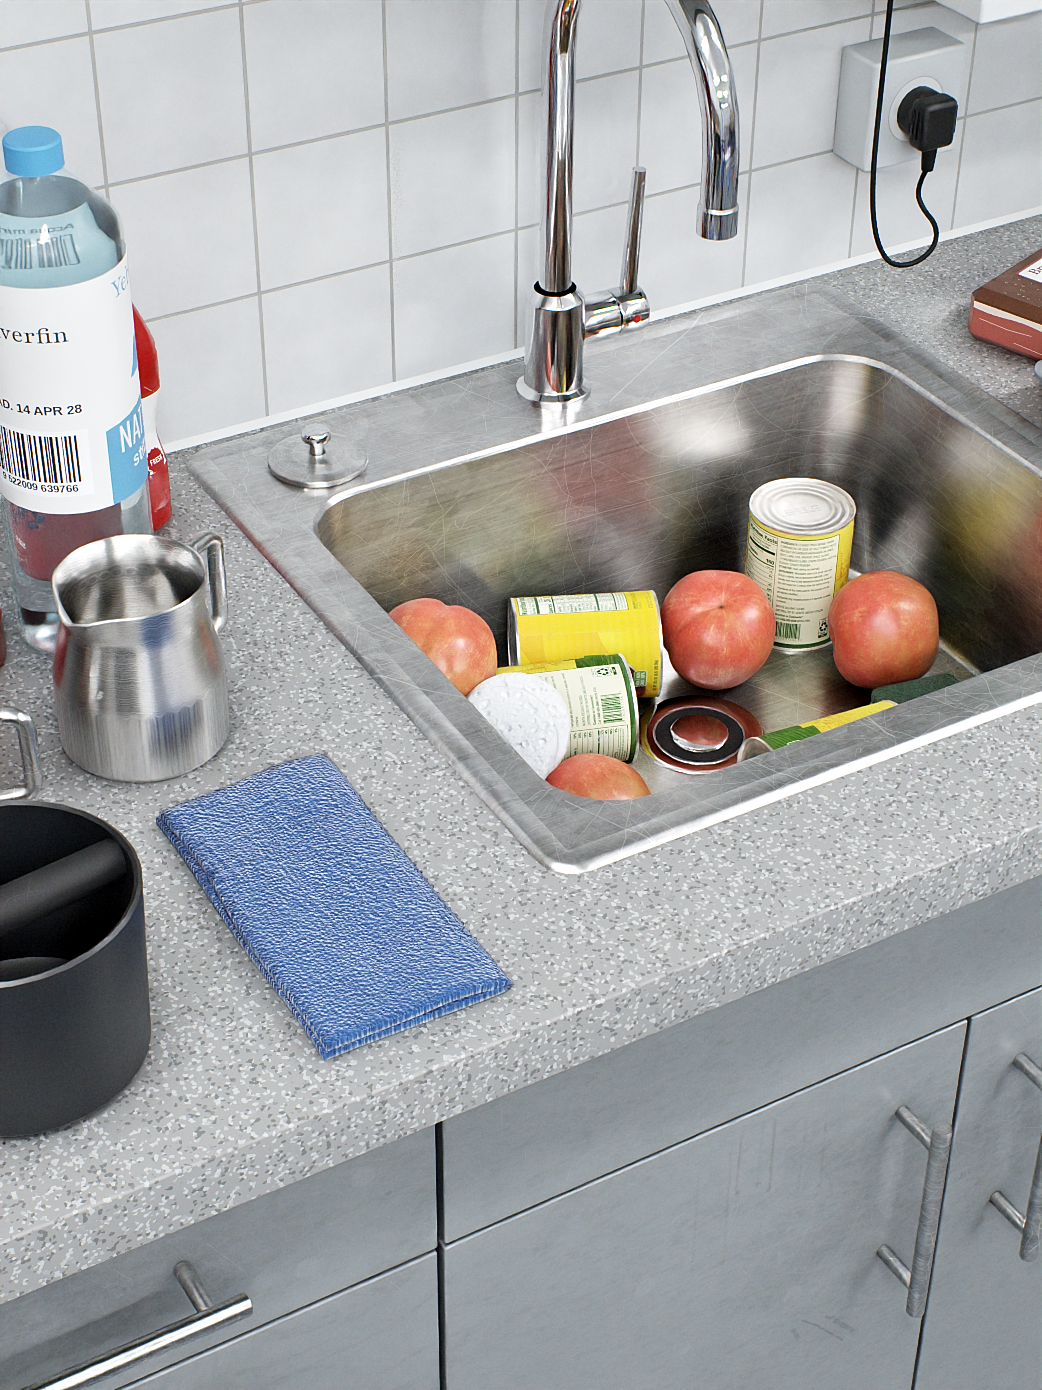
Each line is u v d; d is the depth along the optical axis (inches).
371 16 62.76
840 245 75.16
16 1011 44.02
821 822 53.96
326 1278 52.15
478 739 56.13
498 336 70.27
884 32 68.59
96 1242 45.54
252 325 65.83
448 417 67.87
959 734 56.56
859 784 55.05
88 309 53.26
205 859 52.14
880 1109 59.65
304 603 60.68
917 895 53.01
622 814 53.99
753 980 51.62
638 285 68.63
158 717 53.82
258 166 63.38
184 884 52.15
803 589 69.45
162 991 49.52
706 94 57.00
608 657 65.61
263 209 64.12
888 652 67.25
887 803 54.51
